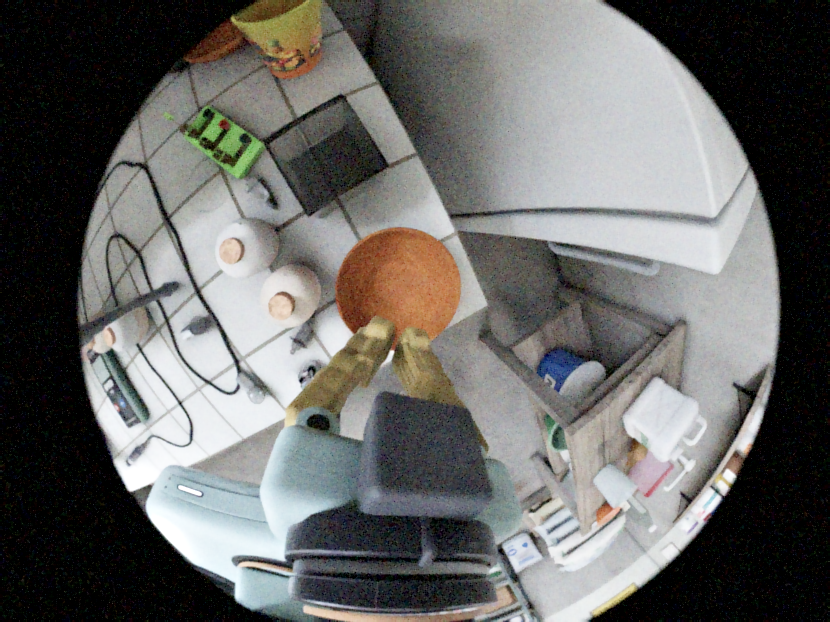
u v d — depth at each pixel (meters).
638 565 1.239
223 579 0.144
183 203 0.216
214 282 0.253
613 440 0.717
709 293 0.535
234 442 0.312
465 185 0.499
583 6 0.084
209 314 0.261
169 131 0.178
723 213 0.122
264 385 0.301
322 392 0.113
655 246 0.185
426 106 0.430
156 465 0.281
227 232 0.187
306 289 0.224
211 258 0.245
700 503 0.501
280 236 0.262
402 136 0.262
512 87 0.227
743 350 0.428
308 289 0.226
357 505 0.058
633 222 0.199
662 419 0.556
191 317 0.254
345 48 0.210
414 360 0.160
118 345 0.170
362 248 0.254
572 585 1.487
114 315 0.125
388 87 0.518
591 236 0.266
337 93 0.229
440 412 0.079
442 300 0.292
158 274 0.226
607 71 0.122
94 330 0.094
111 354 0.209
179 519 0.116
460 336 1.321
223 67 0.173
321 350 0.308
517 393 1.526
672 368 0.715
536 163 0.281
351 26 0.360
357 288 0.280
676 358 0.706
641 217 0.191
